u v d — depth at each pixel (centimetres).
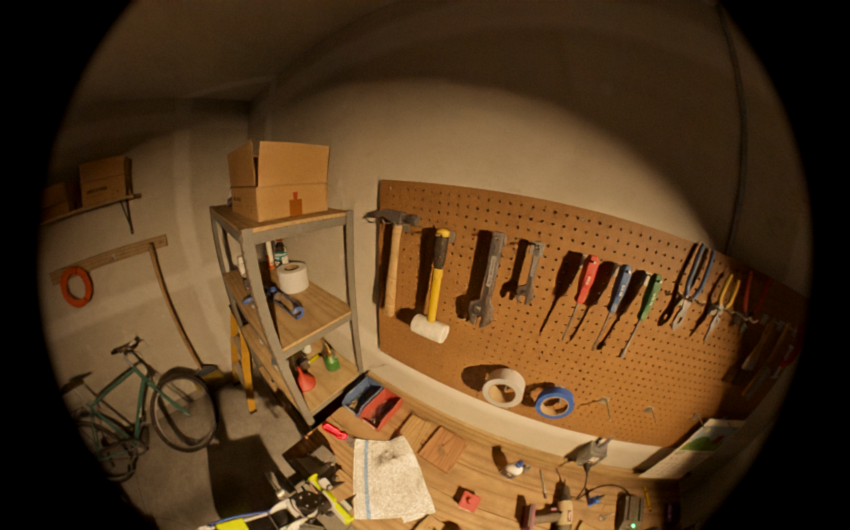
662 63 17.2
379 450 65.5
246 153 45.6
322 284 99.9
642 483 30.3
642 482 30.8
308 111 76.6
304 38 58.0
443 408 79.1
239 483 63.7
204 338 122.3
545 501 41.0
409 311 69.5
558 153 38.6
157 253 82.5
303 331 69.3
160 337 84.5
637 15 14.5
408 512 41.3
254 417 121.2
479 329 57.5
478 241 51.5
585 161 36.0
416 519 39.5
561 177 39.8
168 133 68.6
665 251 28.4
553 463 54.4
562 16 25.2
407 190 58.1
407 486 51.3
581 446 48.9
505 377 49.8
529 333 50.0
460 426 74.2
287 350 60.7
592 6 19.8
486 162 47.7
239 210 59.8
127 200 54.1
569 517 29.4
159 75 33.4
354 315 88.1
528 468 54.9
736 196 15.0
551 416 44.9
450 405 76.3
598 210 37.2
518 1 28.2
